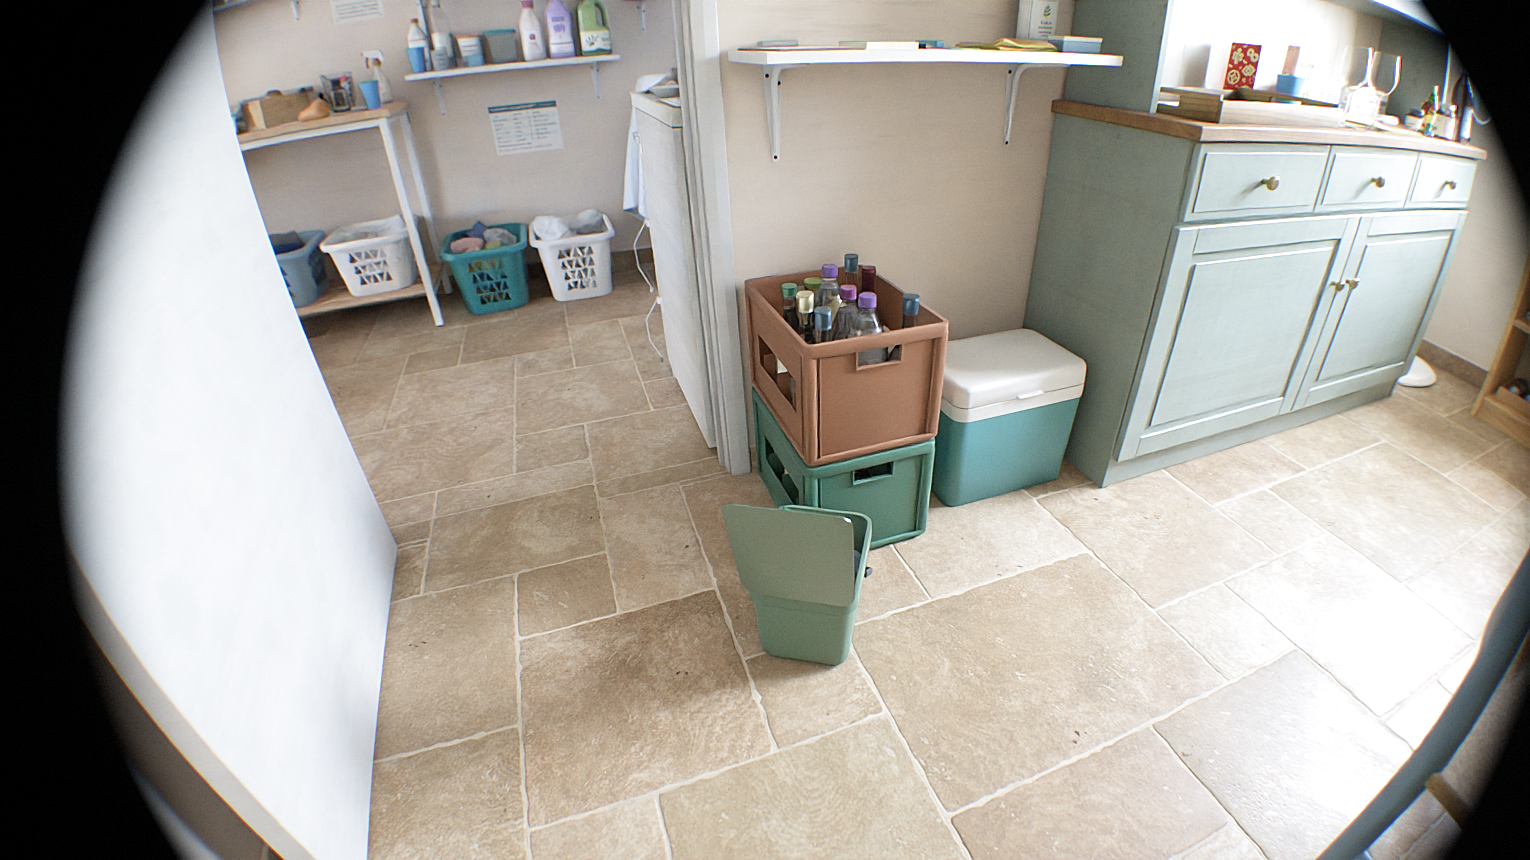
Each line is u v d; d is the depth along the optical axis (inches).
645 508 64.54
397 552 59.16
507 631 51.35
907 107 55.76
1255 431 72.65
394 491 67.25
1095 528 61.09
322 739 34.80
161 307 27.57
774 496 64.33
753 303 56.81
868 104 54.44
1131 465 66.50
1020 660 48.57
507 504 65.29
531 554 59.03
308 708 34.26
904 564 57.50
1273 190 51.05
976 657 48.90
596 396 84.17
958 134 58.74
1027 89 58.74
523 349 97.01
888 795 39.99
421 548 59.66
